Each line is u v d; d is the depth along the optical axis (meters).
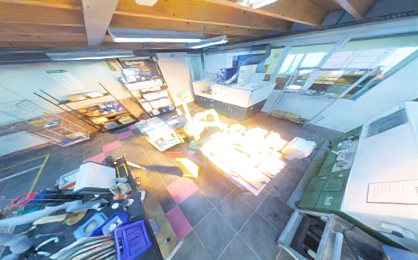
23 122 2.705
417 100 3.433
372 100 2.204
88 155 2.820
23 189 2.129
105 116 3.729
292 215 1.399
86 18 0.822
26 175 2.413
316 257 0.809
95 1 0.617
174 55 3.670
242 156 1.565
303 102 3.083
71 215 1.034
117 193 1.189
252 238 1.347
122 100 3.714
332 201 1.140
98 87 3.201
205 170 2.205
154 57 3.490
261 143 1.548
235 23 1.441
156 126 2.142
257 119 3.762
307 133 2.953
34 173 2.445
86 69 2.822
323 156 2.286
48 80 2.576
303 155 1.283
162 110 4.552
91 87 3.109
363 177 1.050
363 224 0.894
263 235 1.362
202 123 1.704
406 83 1.832
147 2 0.609
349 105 2.482
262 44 2.715
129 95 3.844
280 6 1.133
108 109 3.351
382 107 2.176
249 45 3.026
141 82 3.233
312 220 1.210
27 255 0.900
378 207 0.760
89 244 0.611
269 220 1.480
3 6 0.781
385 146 1.164
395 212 0.674
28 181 2.277
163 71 3.945
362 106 2.354
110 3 0.650
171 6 0.972
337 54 1.907
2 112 2.370
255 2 0.656
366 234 0.862
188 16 1.093
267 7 1.047
